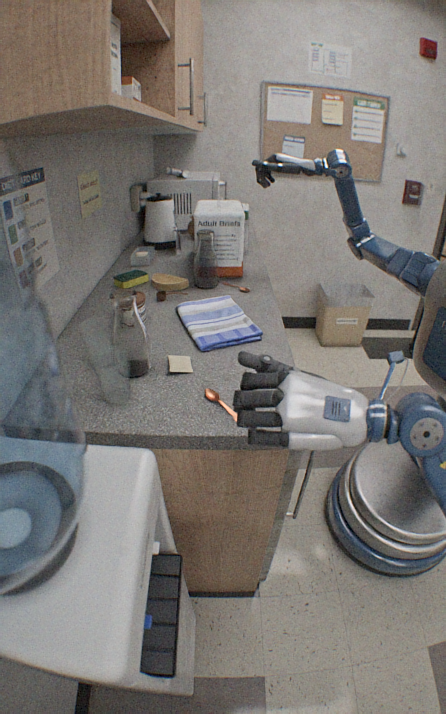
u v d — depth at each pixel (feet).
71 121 1.485
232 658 2.901
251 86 5.779
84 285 3.481
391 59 5.267
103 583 0.974
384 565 3.481
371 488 3.860
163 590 1.799
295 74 5.616
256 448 2.029
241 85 5.768
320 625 3.198
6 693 1.261
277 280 8.186
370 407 1.525
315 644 3.002
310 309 8.625
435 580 3.483
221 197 6.539
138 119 1.875
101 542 1.106
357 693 2.421
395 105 5.842
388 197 7.007
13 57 0.879
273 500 2.370
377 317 8.757
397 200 7.034
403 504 3.628
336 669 2.712
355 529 3.763
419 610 3.177
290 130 6.248
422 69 5.304
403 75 5.441
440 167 6.524
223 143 6.442
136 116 1.644
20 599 0.870
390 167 6.622
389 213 7.215
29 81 0.947
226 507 2.415
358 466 4.158
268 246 7.715
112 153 4.024
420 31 4.789
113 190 4.225
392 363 1.711
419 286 2.979
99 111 1.212
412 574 3.477
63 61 0.922
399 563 3.420
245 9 4.836
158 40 2.184
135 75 2.364
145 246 4.847
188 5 2.735
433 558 3.400
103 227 3.965
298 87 5.739
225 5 4.784
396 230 7.435
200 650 2.975
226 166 6.714
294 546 4.124
